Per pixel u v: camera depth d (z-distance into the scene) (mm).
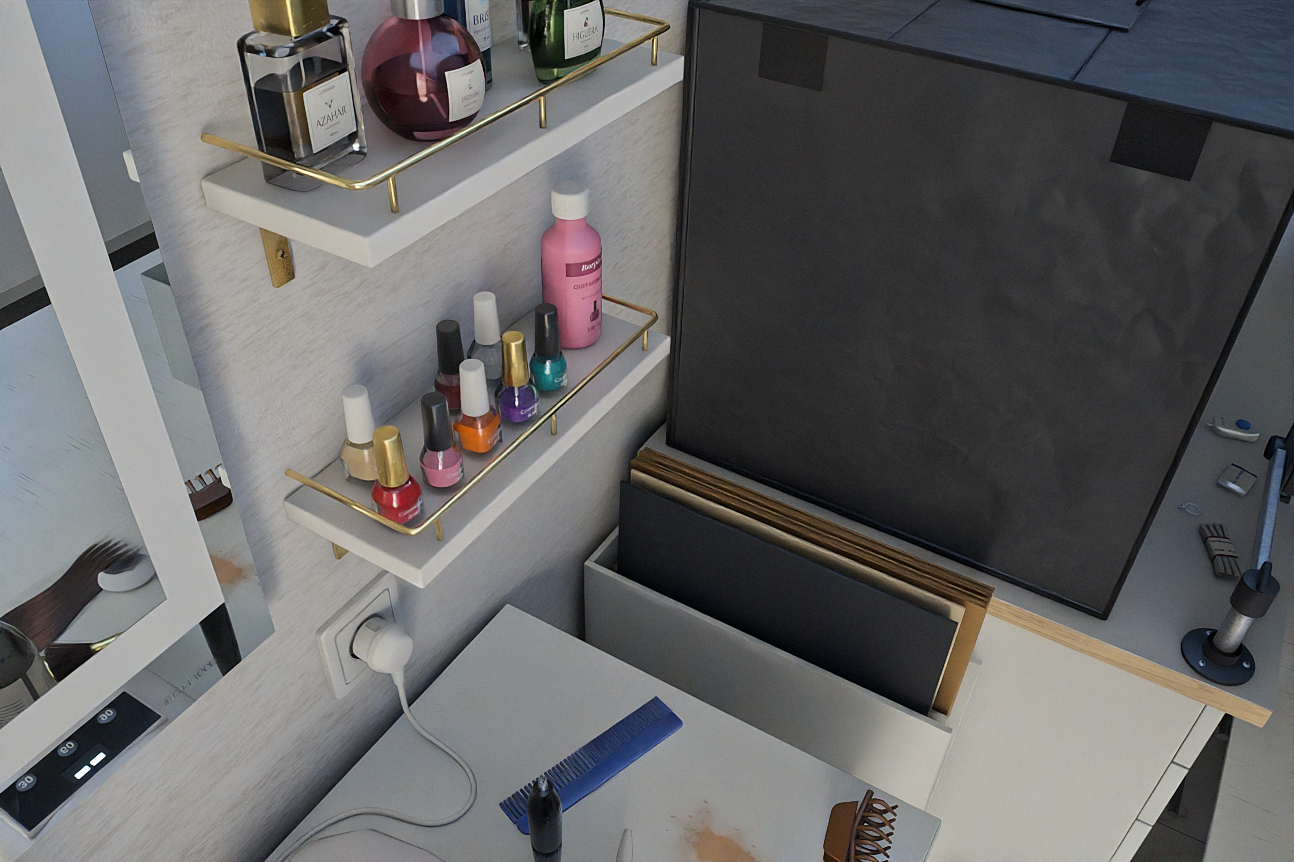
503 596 1060
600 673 977
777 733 1152
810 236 959
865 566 1012
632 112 947
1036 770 1157
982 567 1063
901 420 1018
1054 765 1138
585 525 1177
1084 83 774
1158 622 1018
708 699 1186
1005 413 952
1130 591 1049
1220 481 1180
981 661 1076
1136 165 775
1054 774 1145
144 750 680
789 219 961
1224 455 1225
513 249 856
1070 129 787
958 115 827
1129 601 1039
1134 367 863
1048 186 820
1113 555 973
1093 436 918
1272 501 1011
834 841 826
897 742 1053
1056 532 993
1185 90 771
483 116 638
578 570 1204
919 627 983
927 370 971
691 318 1088
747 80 907
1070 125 786
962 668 1034
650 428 1244
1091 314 858
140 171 530
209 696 718
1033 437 950
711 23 895
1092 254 831
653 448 1205
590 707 947
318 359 698
